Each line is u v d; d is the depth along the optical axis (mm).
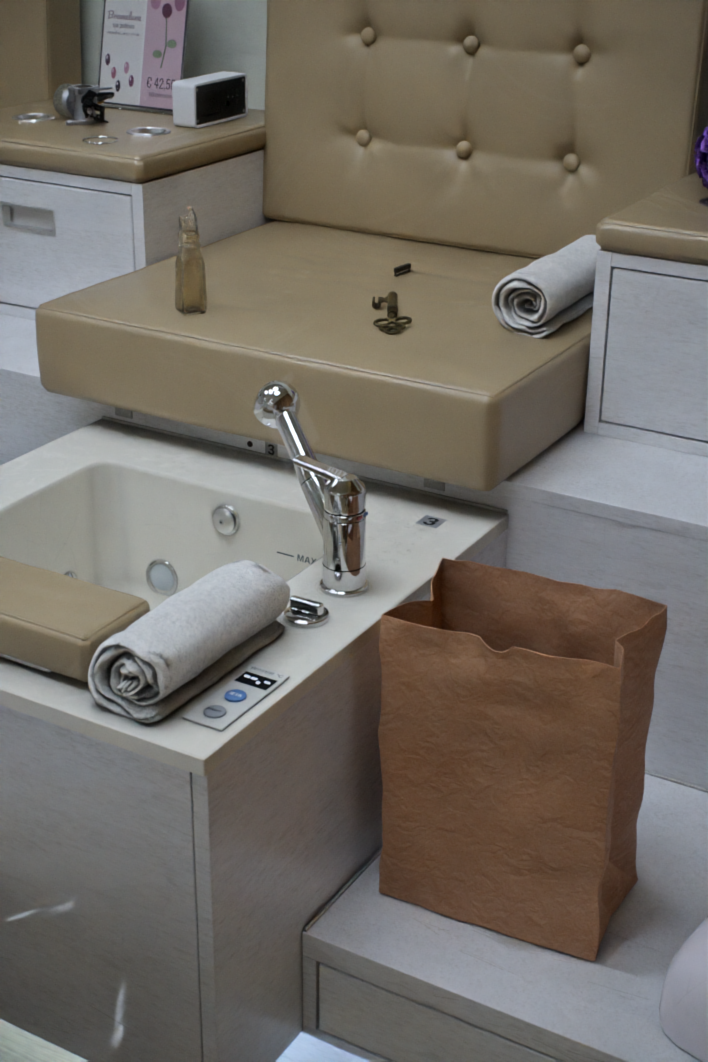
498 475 1876
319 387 1945
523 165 2346
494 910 1673
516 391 1869
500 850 1639
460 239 2434
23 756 1569
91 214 2385
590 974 1627
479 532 1887
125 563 2118
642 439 2044
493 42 2317
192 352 2030
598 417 2066
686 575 1846
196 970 1549
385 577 1772
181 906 1526
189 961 1550
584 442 2050
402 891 1726
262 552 1996
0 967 1721
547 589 1680
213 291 2204
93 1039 1680
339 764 1678
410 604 1633
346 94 2462
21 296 2521
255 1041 1649
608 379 2038
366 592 1737
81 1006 1670
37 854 1615
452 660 1576
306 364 1946
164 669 1457
